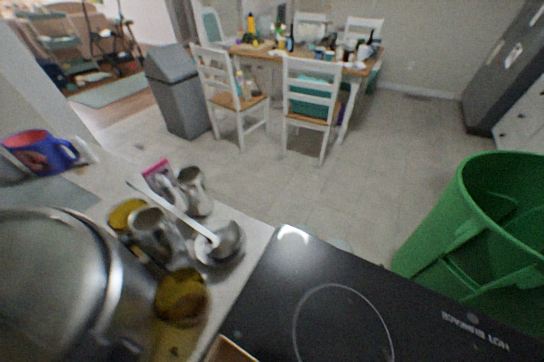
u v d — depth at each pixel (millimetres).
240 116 1908
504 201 1056
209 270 430
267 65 2100
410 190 1814
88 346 208
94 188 586
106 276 259
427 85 3070
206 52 1616
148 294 328
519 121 1906
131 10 4727
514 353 346
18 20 3002
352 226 1562
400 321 370
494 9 2410
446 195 876
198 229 467
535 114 1756
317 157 2121
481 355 343
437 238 889
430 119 2656
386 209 1671
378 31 2482
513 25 2164
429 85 3060
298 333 357
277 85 3392
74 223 298
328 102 1571
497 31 2493
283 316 374
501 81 2035
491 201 1083
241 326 363
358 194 1781
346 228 1550
